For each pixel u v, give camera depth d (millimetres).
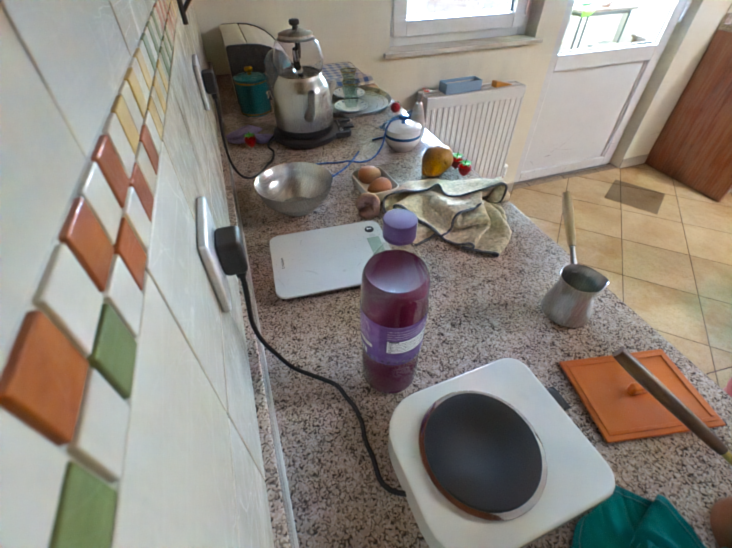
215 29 1449
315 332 580
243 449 304
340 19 1565
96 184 140
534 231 762
